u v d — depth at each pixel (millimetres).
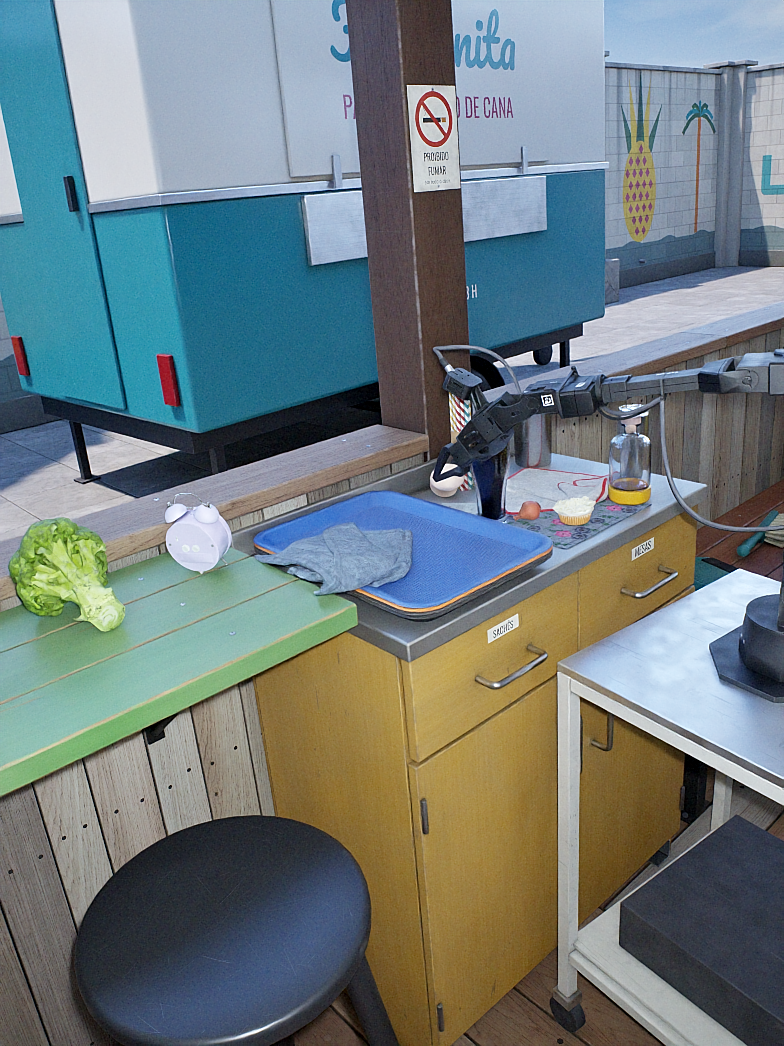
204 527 1233
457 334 1712
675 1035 1303
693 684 1189
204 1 3223
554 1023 1559
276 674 1458
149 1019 810
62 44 3442
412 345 1670
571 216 5142
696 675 1209
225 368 3640
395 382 1741
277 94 3538
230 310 3598
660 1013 1323
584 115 5034
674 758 1789
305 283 3845
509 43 4419
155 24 3108
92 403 4268
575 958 1456
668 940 1340
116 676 1017
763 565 2262
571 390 1178
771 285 10542
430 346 1670
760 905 1379
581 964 1444
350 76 3750
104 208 3579
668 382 1135
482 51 4293
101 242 3706
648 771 1720
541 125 4736
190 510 1249
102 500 4722
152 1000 831
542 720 1412
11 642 1122
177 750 1493
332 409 4312
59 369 4383
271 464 1608
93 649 1085
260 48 3436
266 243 3655
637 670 1235
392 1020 1534
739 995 1240
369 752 1301
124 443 5859
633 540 1479
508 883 1457
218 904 946
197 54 3250
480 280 4676
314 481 1541
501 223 4657
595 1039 1520
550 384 1230
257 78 3456
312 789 1489
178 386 3609
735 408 2598
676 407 2360
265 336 3751
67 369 4313
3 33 3734
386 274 1665
